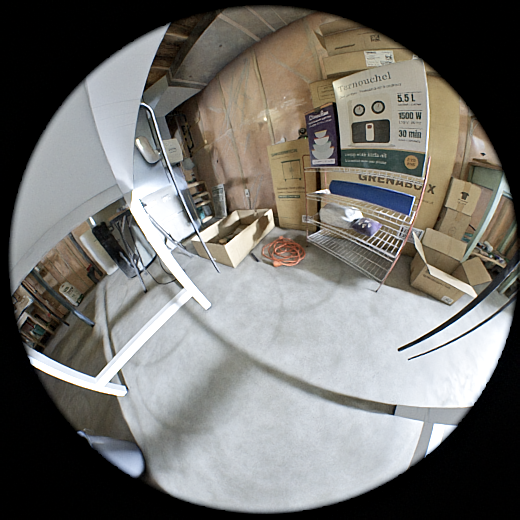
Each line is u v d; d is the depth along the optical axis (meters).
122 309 0.833
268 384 0.381
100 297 1.088
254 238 1.173
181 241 1.742
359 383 0.292
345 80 0.165
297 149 0.791
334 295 0.648
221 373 0.435
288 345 0.502
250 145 1.220
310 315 0.595
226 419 0.271
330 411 0.246
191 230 1.833
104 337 0.563
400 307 0.456
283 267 0.914
